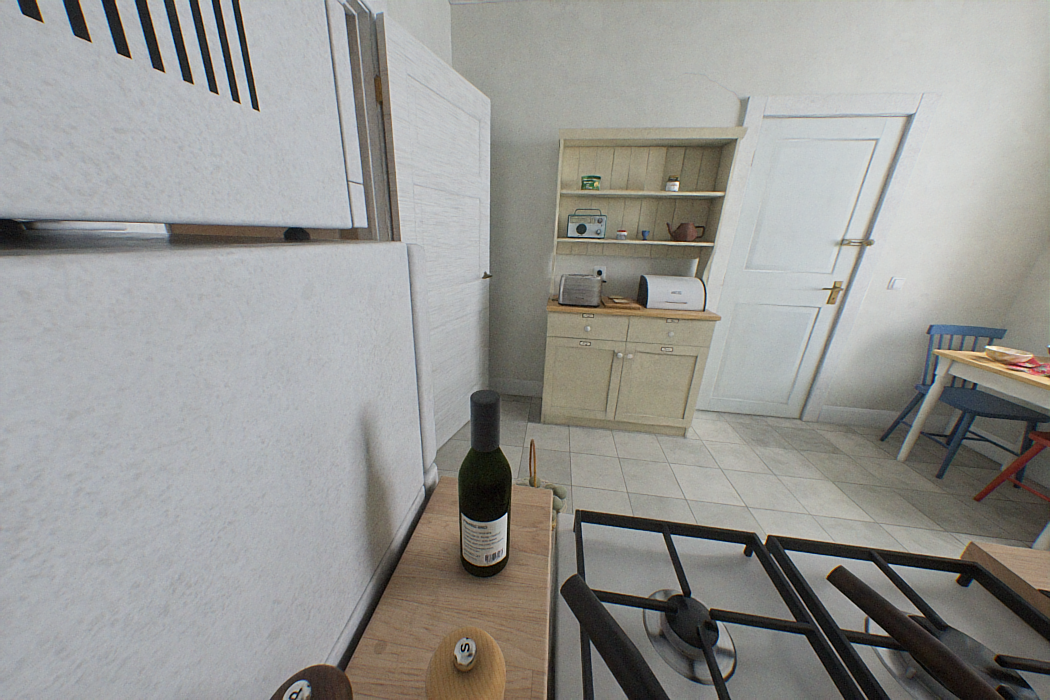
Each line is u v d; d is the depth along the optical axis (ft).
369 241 1.227
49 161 0.494
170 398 0.545
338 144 1.115
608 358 7.147
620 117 6.902
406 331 1.402
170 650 0.573
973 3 5.672
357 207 1.244
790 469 6.588
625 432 7.669
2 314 0.373
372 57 4.235
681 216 7.236
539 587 1.322
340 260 0.944
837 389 8.068
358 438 1.101
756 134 6.617
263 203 0.852
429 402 1.736
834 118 6.429
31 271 0.392
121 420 0.484
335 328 0.944
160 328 0.524
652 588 1.469
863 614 1.391
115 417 0.477
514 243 8.023
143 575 0.525
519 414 8.298
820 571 1.567
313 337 0.860
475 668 0.634
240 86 0.770
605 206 7.383
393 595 1.277
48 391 0.411
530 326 8.644
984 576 1.440
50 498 0.420
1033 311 6.684
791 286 7.485
